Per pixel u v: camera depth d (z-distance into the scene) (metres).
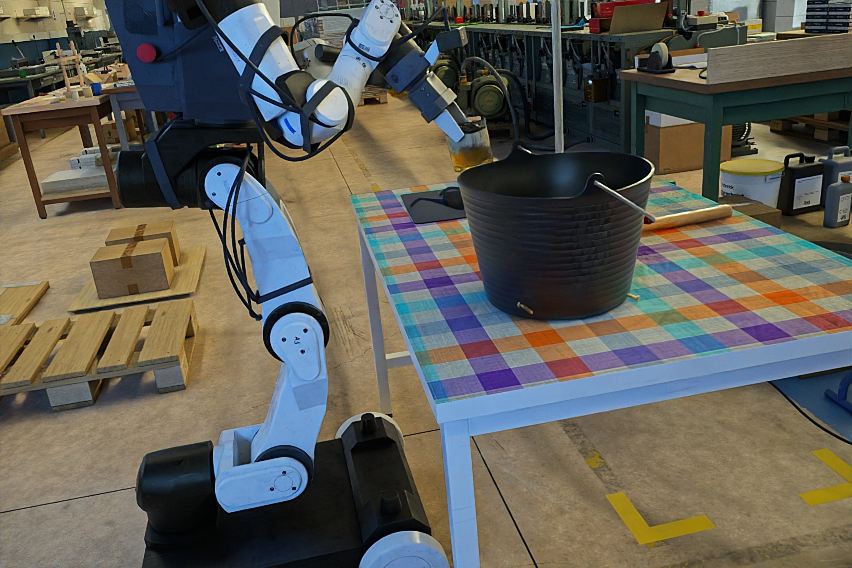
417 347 1.196
